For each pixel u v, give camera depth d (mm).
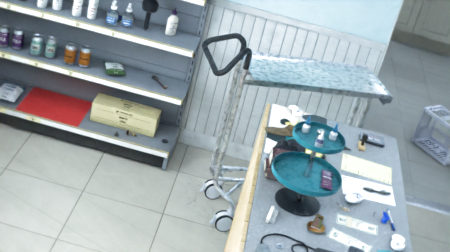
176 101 4390
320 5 4326
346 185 2973
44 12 4263
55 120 4481
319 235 2638
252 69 3839
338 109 4605
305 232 2635
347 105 4583
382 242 2684
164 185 4405
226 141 3969
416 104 6255
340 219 2753
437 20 7268
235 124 4752
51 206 3992
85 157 4470
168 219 4129
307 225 2659
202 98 4706
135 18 4471
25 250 3643
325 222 2716
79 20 4271
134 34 4269
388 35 4345
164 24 4462
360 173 3080
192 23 4434
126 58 4597
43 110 4550
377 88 3995
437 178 5218
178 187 4419
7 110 4475
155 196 4289
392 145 3365
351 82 3984
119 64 4532
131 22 4302
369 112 5906
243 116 4718
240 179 4123
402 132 5729
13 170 4191
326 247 2585
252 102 4666
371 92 3930
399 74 6753
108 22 4291
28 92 4698
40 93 4720
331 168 2806
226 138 3961
